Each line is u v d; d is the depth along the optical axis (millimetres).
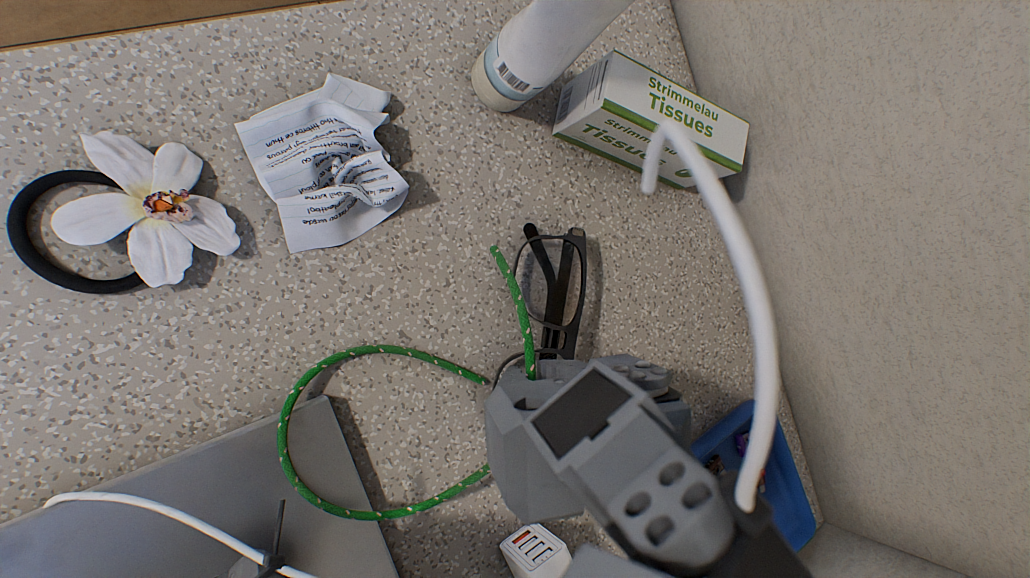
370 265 321
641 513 121
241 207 291
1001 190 297
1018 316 313
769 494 465
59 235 245
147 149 267
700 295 435
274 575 238
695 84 438
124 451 269
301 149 291
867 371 408
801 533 467
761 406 93
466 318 347
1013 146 285
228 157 289
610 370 160
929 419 382
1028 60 268
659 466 125
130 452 270
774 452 462
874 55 323
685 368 428
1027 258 299
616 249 399
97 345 264
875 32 318
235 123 282
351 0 317
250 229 293
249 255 293
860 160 353
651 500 118
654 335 414
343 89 306
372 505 321
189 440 281
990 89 284
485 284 353
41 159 255
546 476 174
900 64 314
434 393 338
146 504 240
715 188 95
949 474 386
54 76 257
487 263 354
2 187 249
